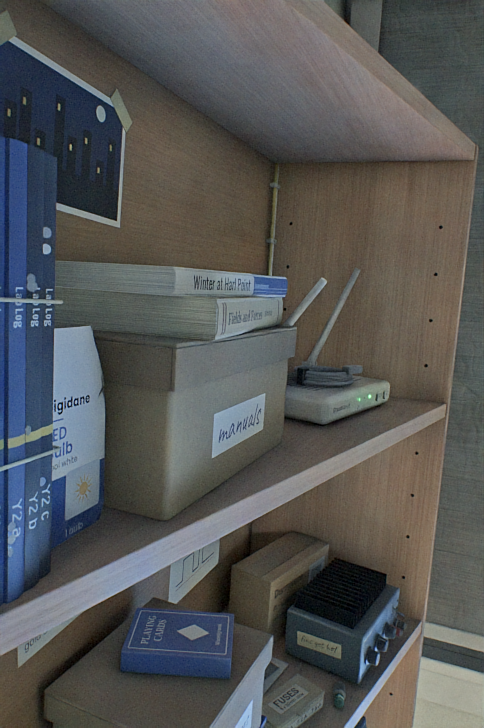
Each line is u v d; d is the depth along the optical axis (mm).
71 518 328
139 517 366
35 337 260
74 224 448
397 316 826
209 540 378
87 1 387
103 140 469
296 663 745
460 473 1212
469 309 1173
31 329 258
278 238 877
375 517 870
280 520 926
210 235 679
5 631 257
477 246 1155
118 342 355
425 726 1337
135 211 525
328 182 841
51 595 276
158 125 546
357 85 514
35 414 266
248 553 945
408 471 845
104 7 394
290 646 751
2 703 430
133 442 363
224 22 405
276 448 538
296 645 746
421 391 826
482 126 1131
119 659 498
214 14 394
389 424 663
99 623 544
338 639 713
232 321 396
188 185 615
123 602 581
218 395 410
